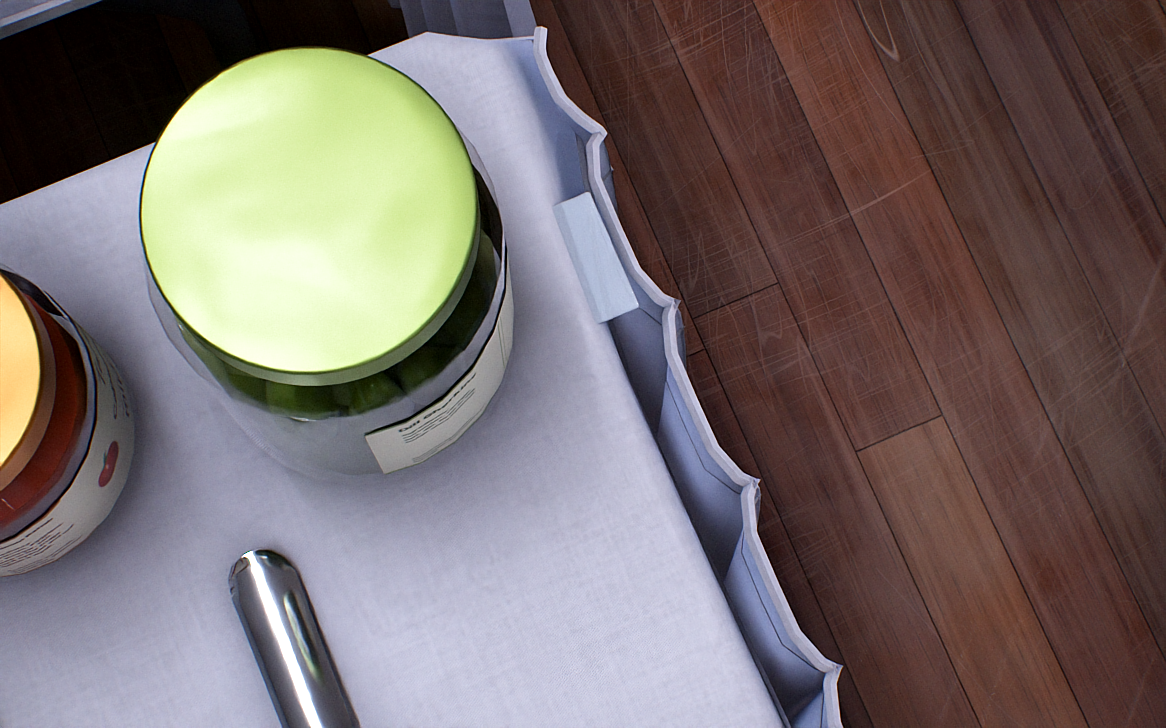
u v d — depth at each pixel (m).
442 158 0.556
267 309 0.548
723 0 1.506
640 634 0.684
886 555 1.434
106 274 0.704
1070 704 1.418
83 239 0.707
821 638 1.424
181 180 0.554
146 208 0.552
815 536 1.436
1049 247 1.475
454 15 1.079
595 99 1.492
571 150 0.741
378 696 0.680
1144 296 1.469
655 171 1.483
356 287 0.549
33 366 0.580
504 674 0.681
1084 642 1.425
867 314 1.465
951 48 1.501
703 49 1.499
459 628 0.684
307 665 0.672
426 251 0.551
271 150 0.556
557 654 0.683
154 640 0.682
